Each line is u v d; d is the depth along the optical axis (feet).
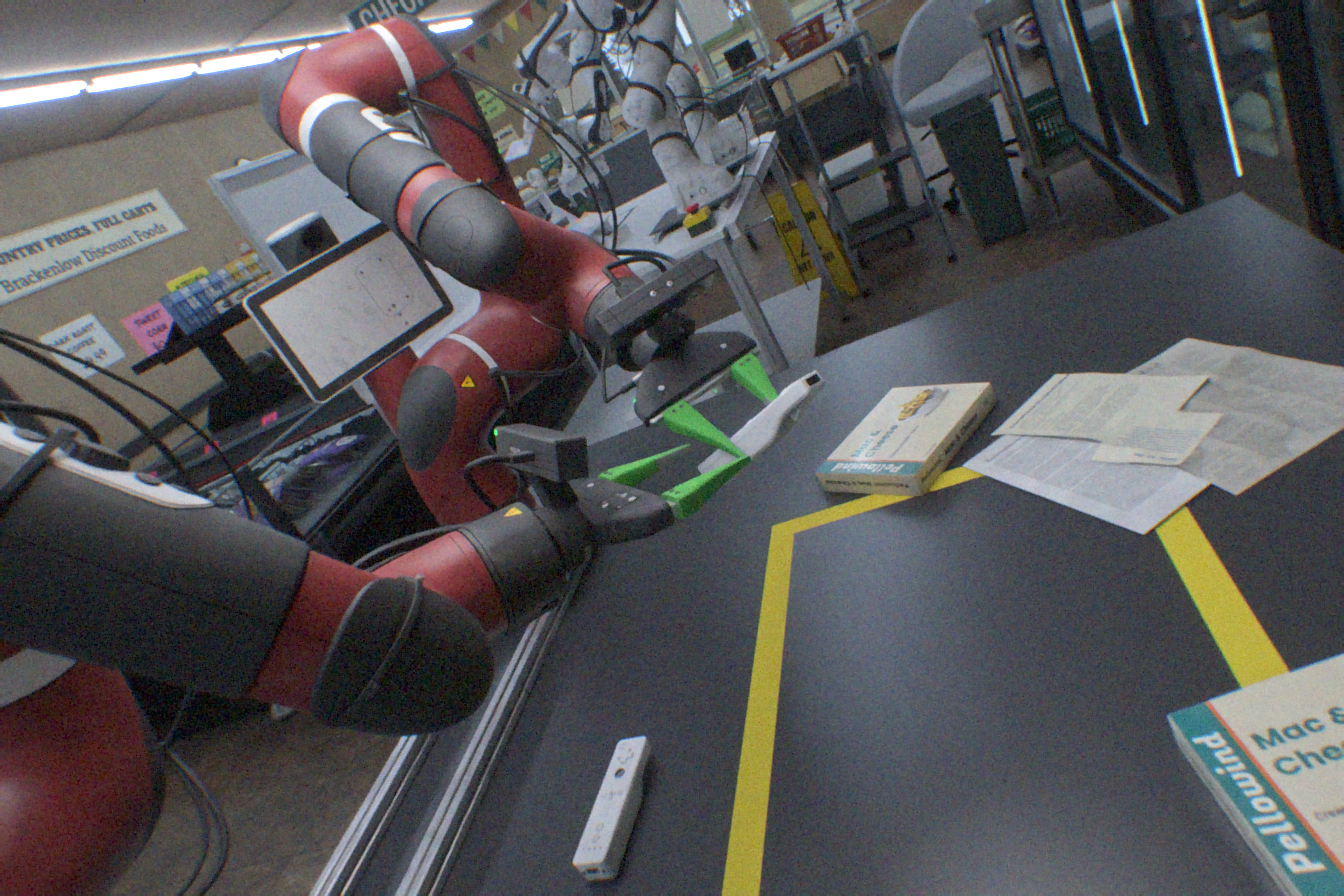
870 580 3.273
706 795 2.744
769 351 8.212
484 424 3.951
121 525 1.314
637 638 3.705
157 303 26.250
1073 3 8.460
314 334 3.737
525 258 2.673
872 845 2.303
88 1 16.726
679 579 3.954
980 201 12.599
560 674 3.756
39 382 22.301
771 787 2.643
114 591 1.294
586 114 10.355
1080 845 2.035
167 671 1.372
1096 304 4.268
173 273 27.147
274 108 3.185
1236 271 3.897
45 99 20.617
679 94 9.913
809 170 25.000
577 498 2.216
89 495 1.309
